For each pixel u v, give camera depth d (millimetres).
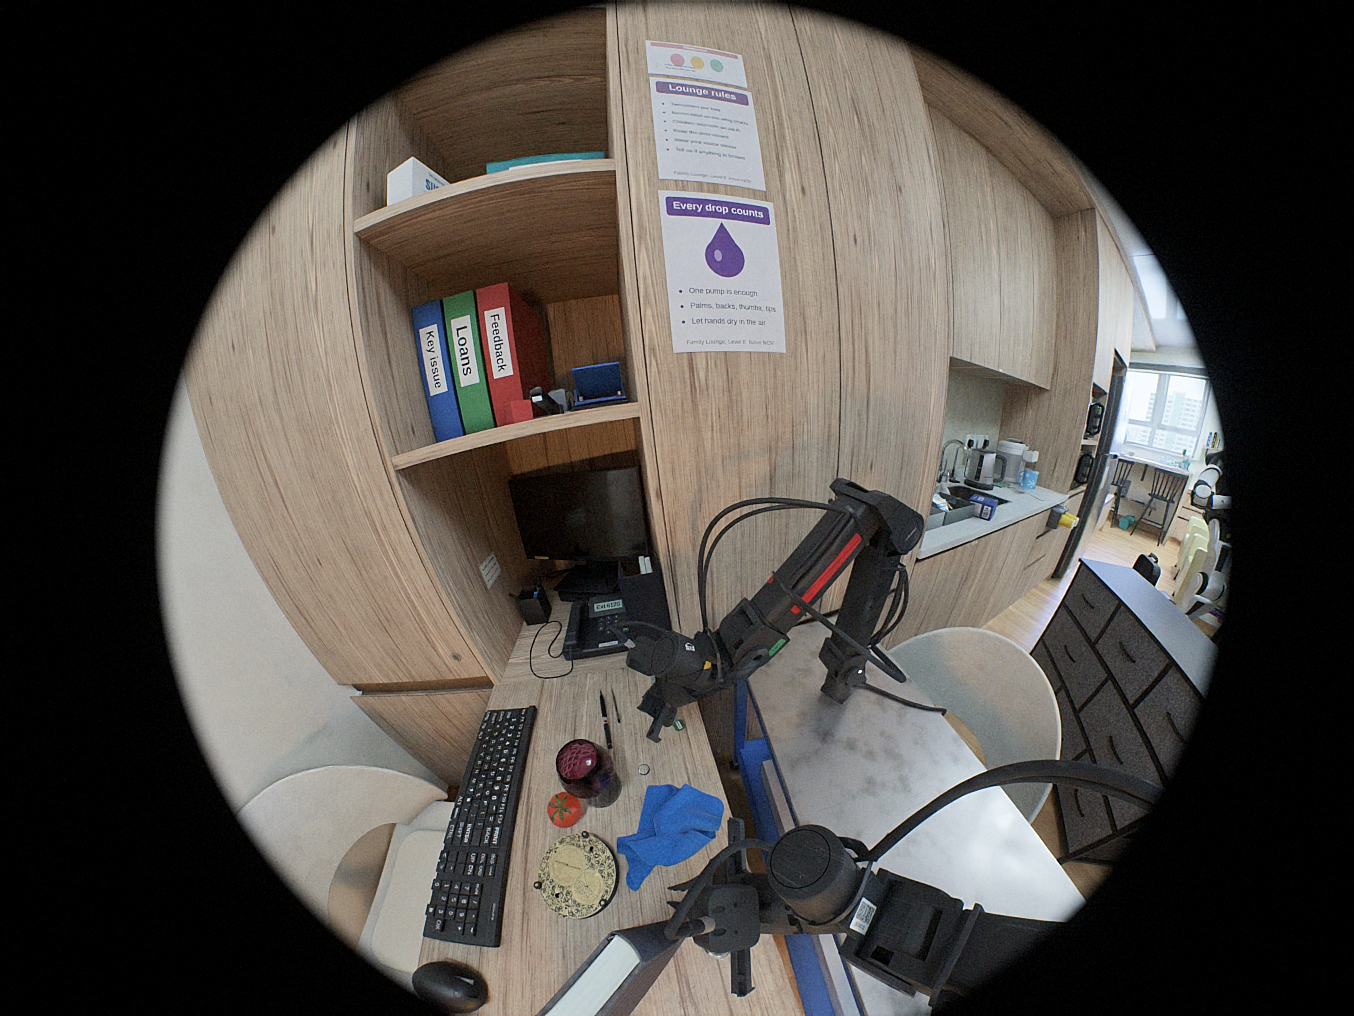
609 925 199
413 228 250
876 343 482
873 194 341
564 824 307
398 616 466
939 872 181
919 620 942
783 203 338
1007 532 931
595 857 272
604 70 221
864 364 496
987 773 85
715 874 182
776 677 550
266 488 278
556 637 757
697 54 171
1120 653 419
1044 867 122
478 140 309
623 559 884
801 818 299
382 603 446
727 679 359
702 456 502
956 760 307
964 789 92
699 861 281
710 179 302
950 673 571
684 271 368
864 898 106
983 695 489
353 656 466
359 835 294
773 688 526
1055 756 265
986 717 468
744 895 132
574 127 361
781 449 531
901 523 297
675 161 278
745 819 779
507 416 437
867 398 528
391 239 247
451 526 538
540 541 917
